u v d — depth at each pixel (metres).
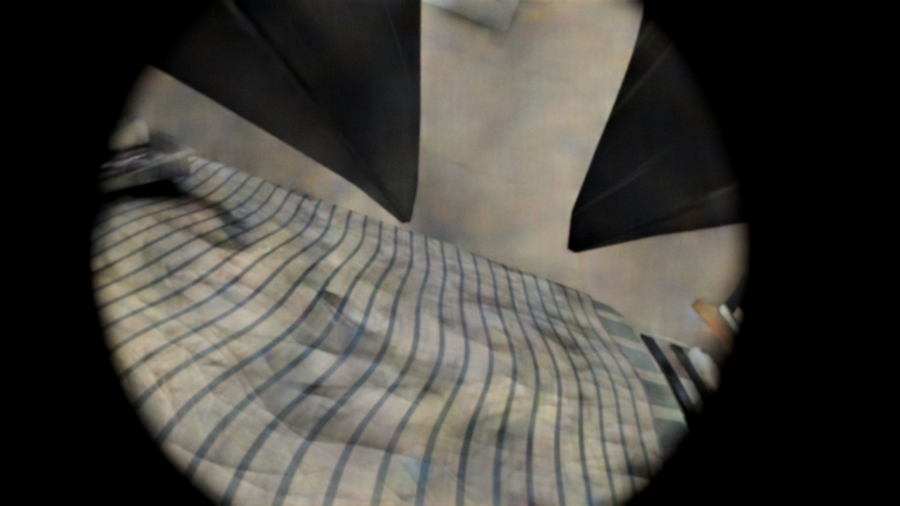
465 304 0.298
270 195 0.362
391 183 0.059
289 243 0.292
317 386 0.176
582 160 0.382
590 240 0.063
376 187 0.056
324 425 0.157
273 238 0.290
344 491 0.132
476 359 0.238
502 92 0.359
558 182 0.401
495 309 0.306
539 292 0.367
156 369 0.144
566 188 0.403
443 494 0.143
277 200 0.357
